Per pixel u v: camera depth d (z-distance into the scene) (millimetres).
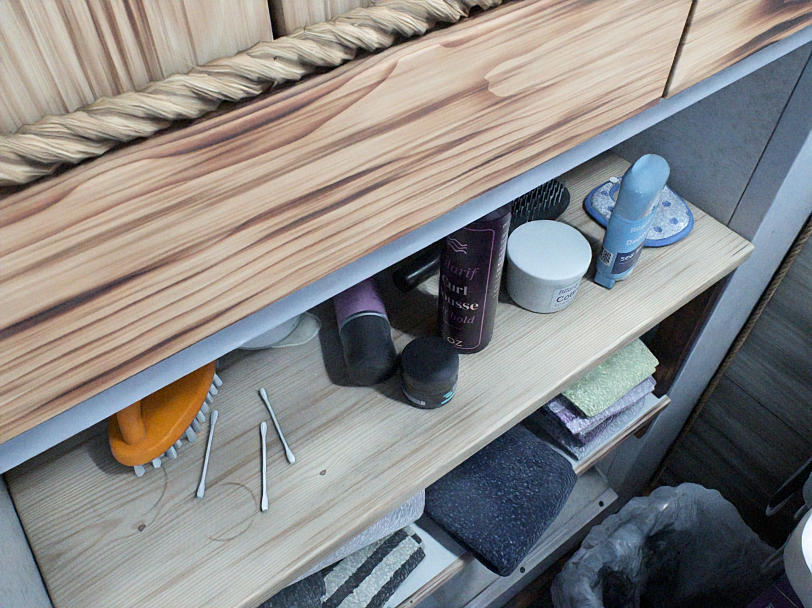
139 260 179
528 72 229
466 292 528
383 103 197
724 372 979
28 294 165
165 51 165
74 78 156
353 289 583
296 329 608
